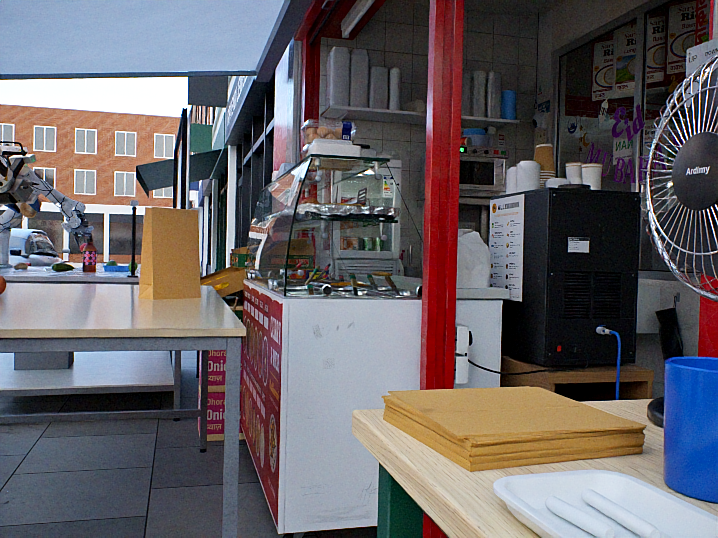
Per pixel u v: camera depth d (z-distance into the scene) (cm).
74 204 445.9
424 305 220.9
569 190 227.5
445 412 62.6
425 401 67.1
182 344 156.7
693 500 49.1
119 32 450.5
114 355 494.8
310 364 221.7
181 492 283.7
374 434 66.3
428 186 219.4
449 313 220.3
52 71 530.5
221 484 294.6
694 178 68.6
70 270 450.2
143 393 474.8
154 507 266.6
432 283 218.5
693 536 41.1
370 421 69.9
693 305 334.6
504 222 255.4
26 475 300.0
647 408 74.6
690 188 69.2
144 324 161.6
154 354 504.0
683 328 340.9
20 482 290.9
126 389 391.6
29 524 247.4
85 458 326.1
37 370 428.0
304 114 446.0
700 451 48.8
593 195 229.9
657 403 74.1
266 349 256.5
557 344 227.8
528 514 40.8
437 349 222.1
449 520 47.8
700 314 104.1
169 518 256.1
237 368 160.0
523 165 246.1
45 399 448.8
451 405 65.6
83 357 482.5
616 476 48.2
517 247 245.2
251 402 304.3
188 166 402.1
